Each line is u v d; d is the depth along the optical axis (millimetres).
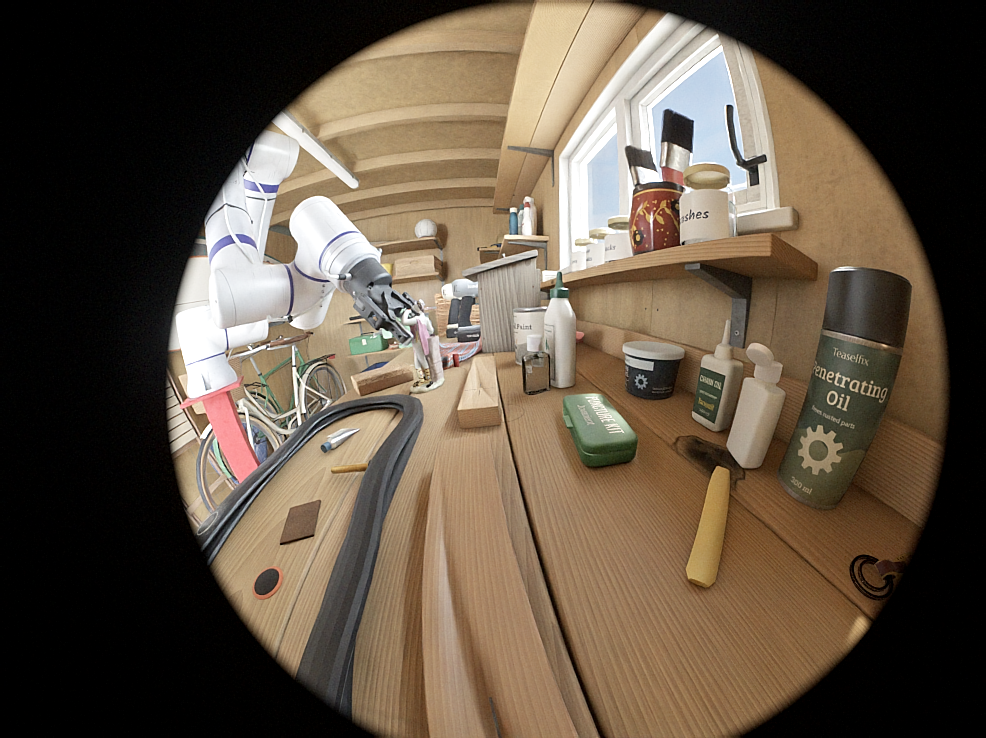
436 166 1358
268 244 1232
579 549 126
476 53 453
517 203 1492
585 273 474
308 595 70
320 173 911
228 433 421
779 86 98
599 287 670
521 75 393
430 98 667
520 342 496
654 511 150
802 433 137
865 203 91
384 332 770
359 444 218
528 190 1284
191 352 278
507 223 2328
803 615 60
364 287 302
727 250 172
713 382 233
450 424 269
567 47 292
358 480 167
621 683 57
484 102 782
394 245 1807
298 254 262
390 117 674
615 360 550
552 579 108
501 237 2367
